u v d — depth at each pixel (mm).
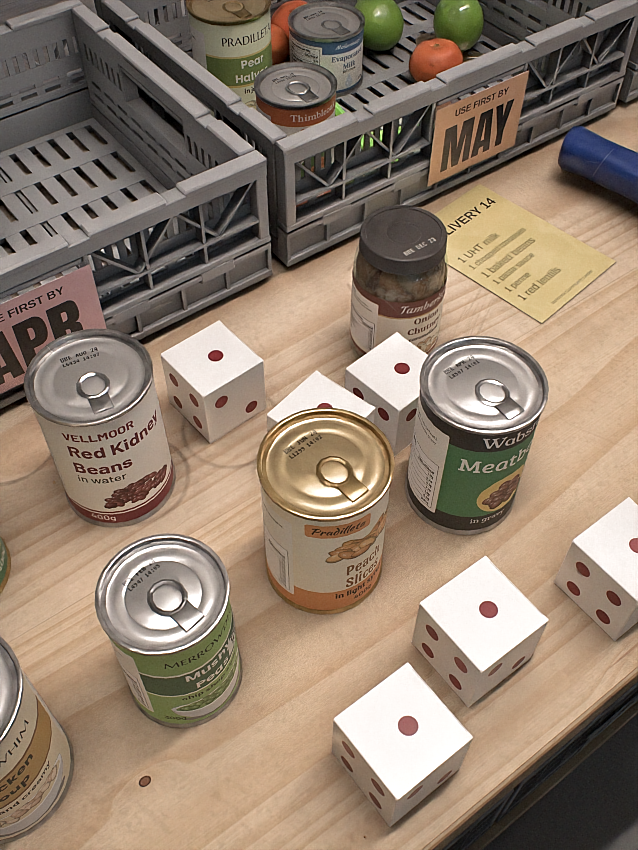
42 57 782
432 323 630
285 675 519
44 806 458
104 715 503
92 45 765
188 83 714
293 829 466
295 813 471
